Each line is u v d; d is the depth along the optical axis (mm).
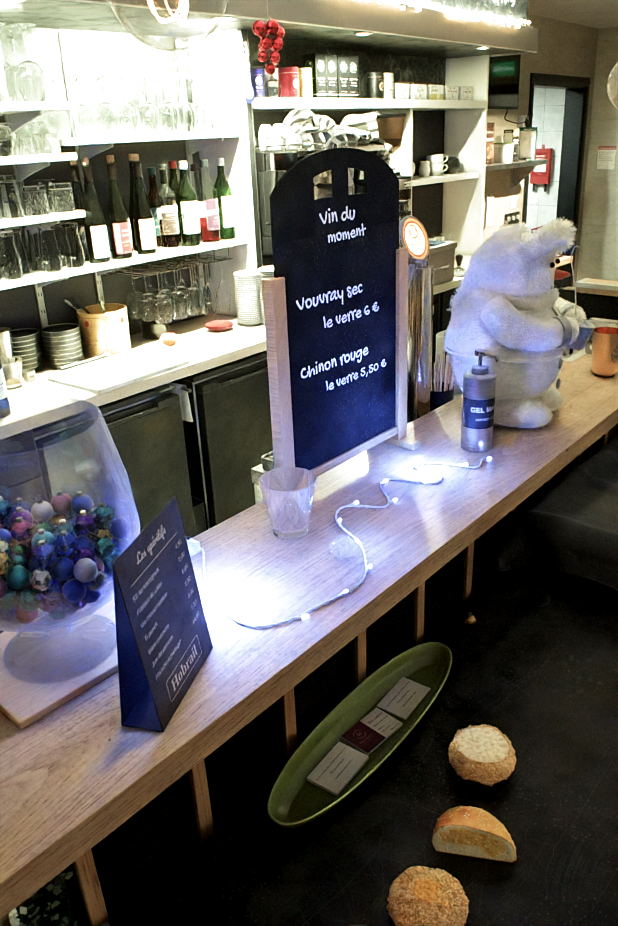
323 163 1160
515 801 1034
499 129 4974
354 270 1282
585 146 6085
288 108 3107
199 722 822
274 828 1011
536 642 1354
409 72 4091
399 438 1507
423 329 1654
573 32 5471
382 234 1318
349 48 3614
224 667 906
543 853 956
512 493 1312
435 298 3858
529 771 1082
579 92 5849
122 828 910
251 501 3109
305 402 1264
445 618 1483
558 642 1351
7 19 2300
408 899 856
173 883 939
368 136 3261
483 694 1236
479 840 941
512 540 1547
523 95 5116
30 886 673
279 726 1121
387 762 1111
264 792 1069
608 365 1846
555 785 1056
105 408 2497
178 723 821
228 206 3026
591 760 1094
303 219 1155
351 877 938
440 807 1031
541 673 1276
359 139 3246
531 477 1363
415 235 1442
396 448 1506
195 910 904
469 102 4120
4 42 2425
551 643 1349
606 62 5823
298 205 1139
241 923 886
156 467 2671
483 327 1500
